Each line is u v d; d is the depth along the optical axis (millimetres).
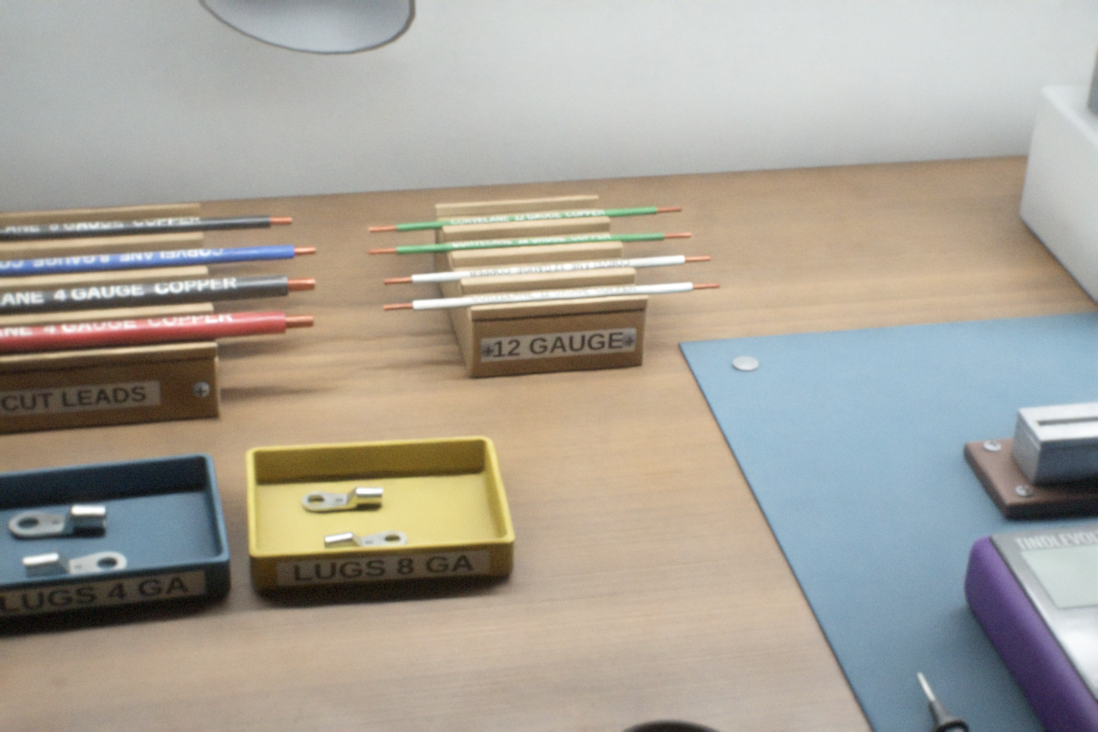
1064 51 1108
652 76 1066
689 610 769
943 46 1092
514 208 983
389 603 767
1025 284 1004
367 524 805
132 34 999
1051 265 1022
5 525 796
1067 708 687
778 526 815
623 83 1065
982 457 849
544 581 782
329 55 1025
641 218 1052
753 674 738
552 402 894
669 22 1053
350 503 811
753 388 906
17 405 851
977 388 913
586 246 944
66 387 851
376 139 1053
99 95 1012
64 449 848
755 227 1047
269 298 965
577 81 1059
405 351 927
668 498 833
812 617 768
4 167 1021
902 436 876
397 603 767
